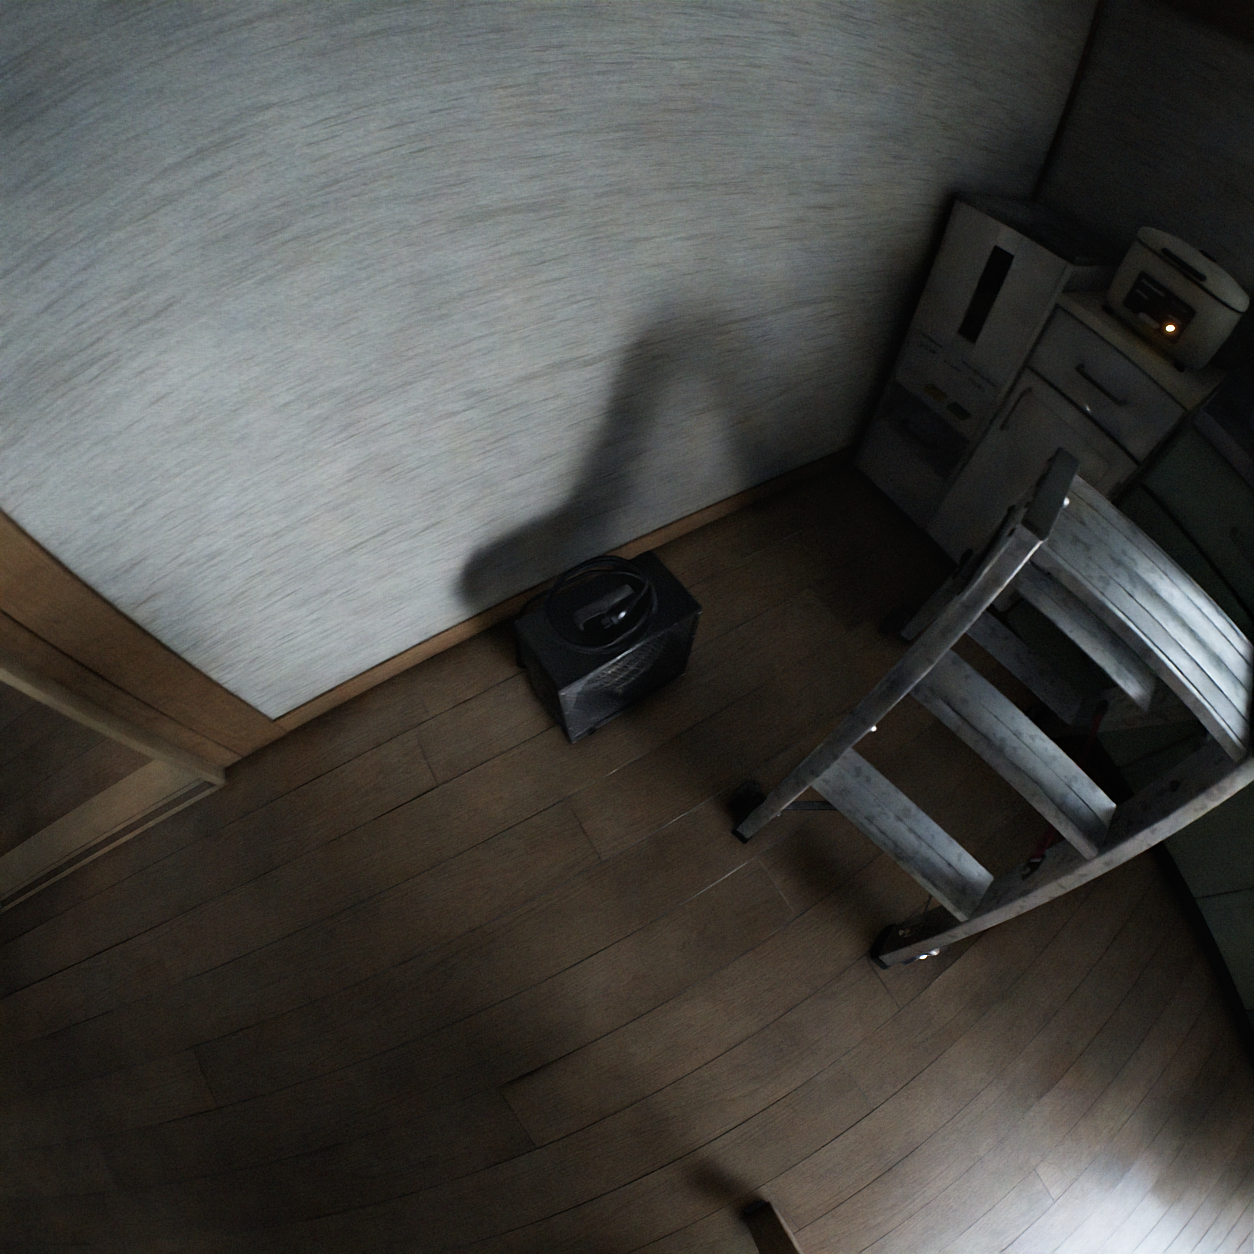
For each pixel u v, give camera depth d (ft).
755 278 2.631
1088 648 2.086
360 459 2.420
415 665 4.080
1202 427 1.670
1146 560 1.452
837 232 2.533
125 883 3.196
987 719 1.950
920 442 3.950
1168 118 1.296
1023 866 2.143
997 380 3.053
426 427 2.485
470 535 3.304
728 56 1.407
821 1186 2.250
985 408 3.279
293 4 0.710
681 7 1.158
